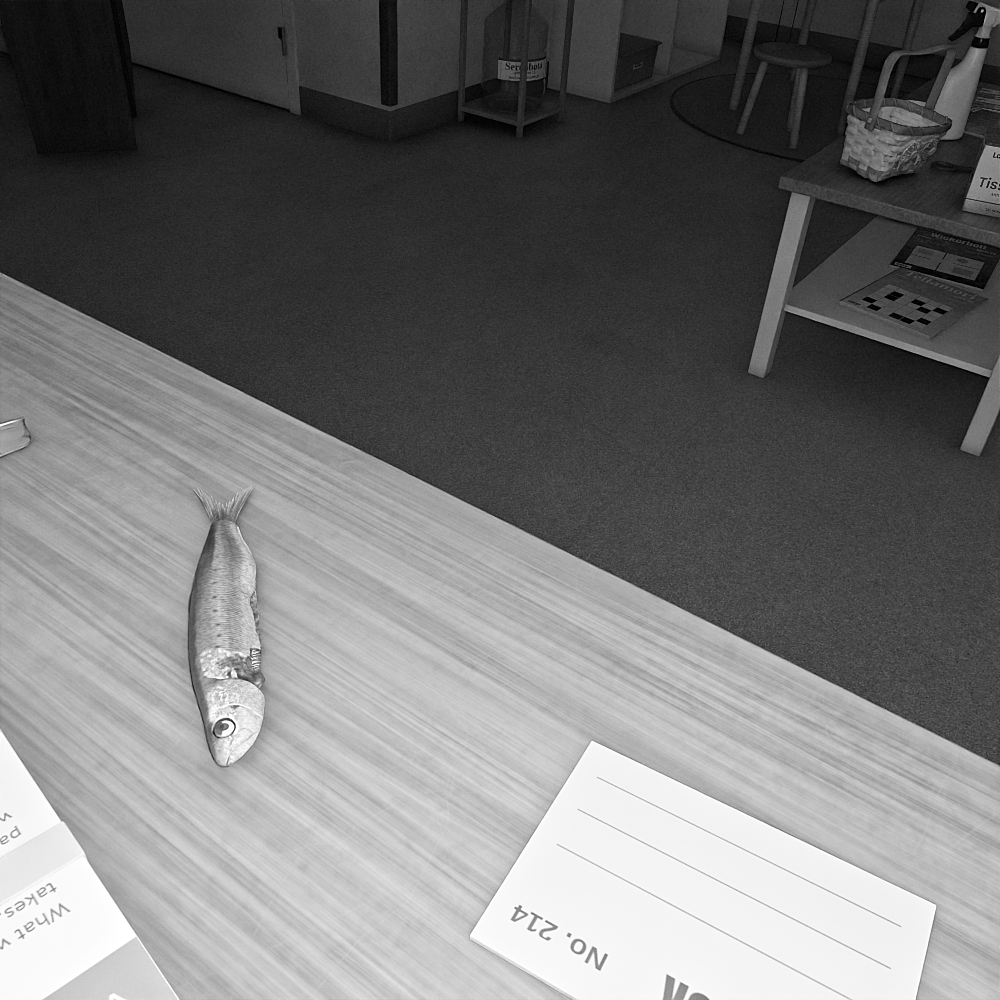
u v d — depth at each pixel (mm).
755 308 2452
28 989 247
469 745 346
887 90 4190
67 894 269
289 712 354
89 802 320
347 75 3295
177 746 339
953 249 2352
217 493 453
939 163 2002
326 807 323
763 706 368
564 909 297
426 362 2150
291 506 448
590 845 315
